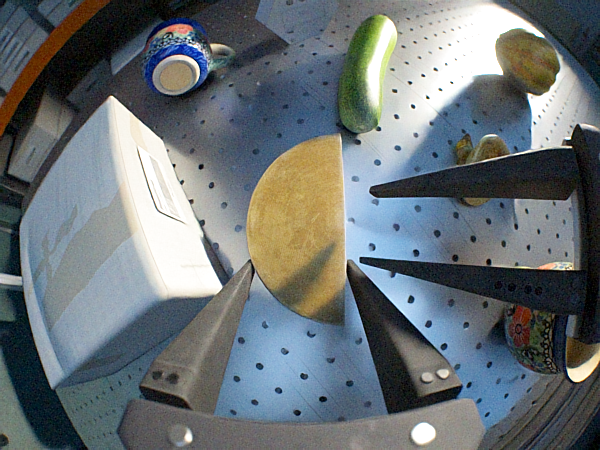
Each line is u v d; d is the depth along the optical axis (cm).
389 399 7.0
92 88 49.3
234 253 19.1
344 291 14.5
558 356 6.7
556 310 5.3
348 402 15.3
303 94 21.9
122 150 12.9
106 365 13.4
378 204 18.8
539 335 8.8
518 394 12.4
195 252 15.8
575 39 71.2
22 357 22.2
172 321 14.2
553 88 18.3
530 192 8.0
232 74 24.0
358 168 19.3
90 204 11.7
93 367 11.7
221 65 22.6
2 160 33.7
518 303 6.8
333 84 21.6
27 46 14.0
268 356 16.9
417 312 16.2
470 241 16.7
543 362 8.1
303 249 15.4
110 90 29.1
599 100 16.1
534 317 9.6
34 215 13.4
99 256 10.7
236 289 12.2
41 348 10.2
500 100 19.0
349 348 16.3
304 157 17.1
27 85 20.0
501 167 8.4
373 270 17.4
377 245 17.7
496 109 18.8
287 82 22.4
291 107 21.5
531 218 16.0
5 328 21.0
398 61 21.5
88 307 10.2
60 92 43.5
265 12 19.0
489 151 14.4
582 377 5.1
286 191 16.6
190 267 13.8
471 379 14.0
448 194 11.4
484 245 16.4
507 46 14.6
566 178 5.8
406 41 22.3
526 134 17.7
